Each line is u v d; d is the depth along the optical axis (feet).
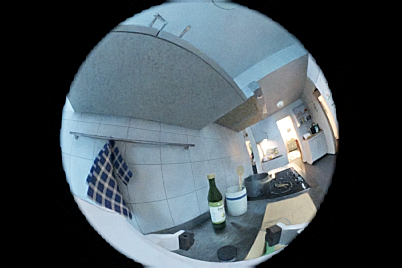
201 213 0.983
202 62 0.481
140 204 0.567
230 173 1.897
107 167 0.384
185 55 0.400
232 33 1.536
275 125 6.612
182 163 1.192
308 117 3.269
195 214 0.919
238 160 2.446
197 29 1.454
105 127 0.566
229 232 0.511
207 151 1.646
